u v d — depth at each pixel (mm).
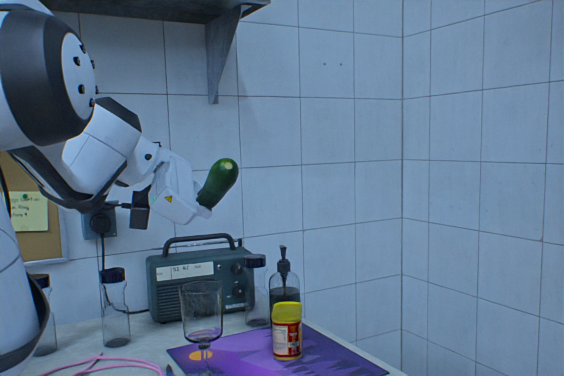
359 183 1653
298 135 1520
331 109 1569
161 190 869
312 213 1574
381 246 1727
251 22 1409
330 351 997
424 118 1626
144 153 880
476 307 1513
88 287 1266
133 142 792
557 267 1278
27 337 384
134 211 931
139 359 980
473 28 1433
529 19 1284
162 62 1299
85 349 1047
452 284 1587
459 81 1492
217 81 1297
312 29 1506
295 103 1504
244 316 1220
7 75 359
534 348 1355
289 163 1515
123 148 777
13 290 370
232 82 1399
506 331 1428
